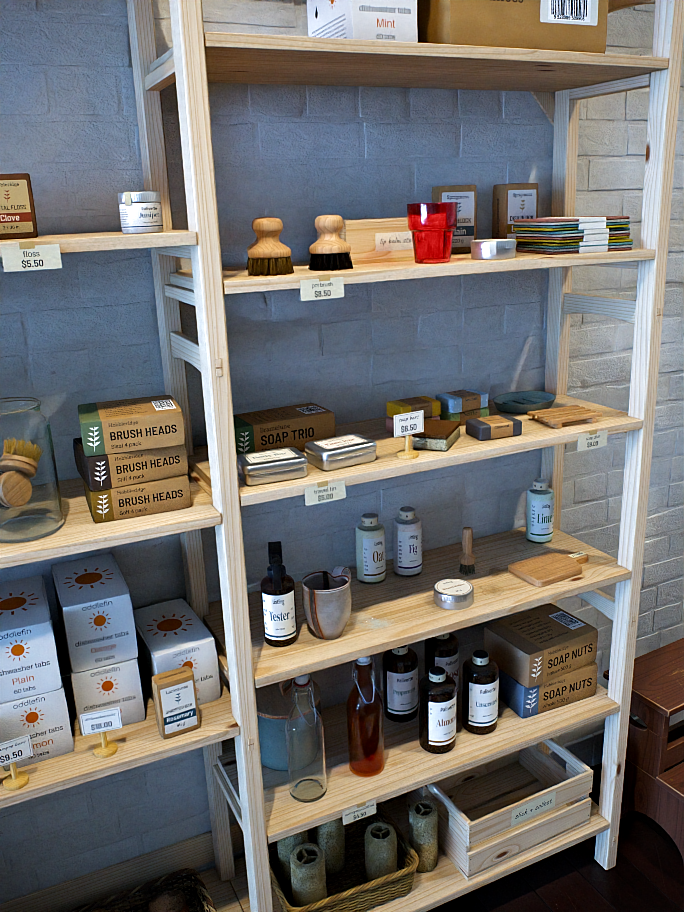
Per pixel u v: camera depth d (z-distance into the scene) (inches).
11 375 52.32
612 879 72.87
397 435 53.30
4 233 43.96
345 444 52.83
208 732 51.77
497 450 55.61
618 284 72.39
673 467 81.46
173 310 53.58
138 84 49.48
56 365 53.39
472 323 66.61
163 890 65.17
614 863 73.94
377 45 44.66
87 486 47.56
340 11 46.66
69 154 50.45
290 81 53.43
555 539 71.17
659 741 73.60
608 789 71.59
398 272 48.83
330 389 62.65
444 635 68.15
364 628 57.54
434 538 70.73
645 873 73.35
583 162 67.38
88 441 45.59
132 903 63.93
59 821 62.00
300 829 56.69
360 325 62.24
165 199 51.54
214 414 46.11
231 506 48.00
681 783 73.05
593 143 67.26
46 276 51.72
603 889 71.85
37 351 52.73
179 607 58.51
